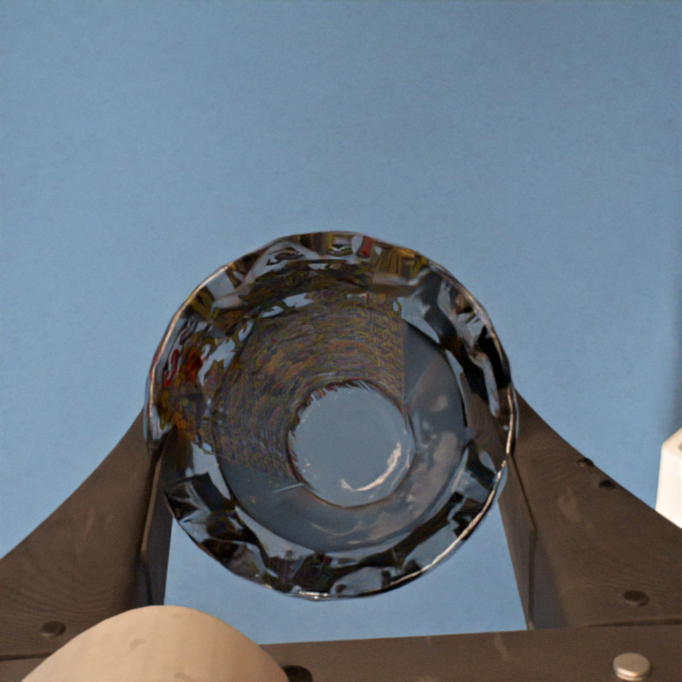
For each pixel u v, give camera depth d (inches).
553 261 26.18
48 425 25.34
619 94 28.46
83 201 28.46
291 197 27.87
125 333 26.36
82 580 10.84
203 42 30.82
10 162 29.35
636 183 27.05
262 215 27.68
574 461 12.28
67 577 10.89
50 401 25.65
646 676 9.20
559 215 26.81
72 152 29.31
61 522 11.68
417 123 28.65
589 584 10.51
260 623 22.60
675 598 10.30
